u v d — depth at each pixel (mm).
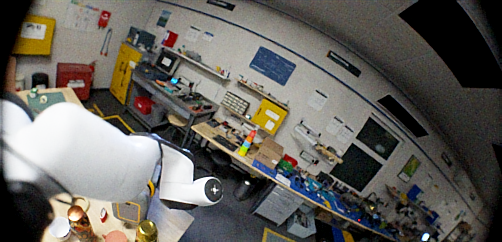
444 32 560
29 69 749
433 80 1105
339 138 2238
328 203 1799
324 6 1416
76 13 1078
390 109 1849
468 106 814
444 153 1782
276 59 2189
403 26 886
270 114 2130
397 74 1653
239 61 2305
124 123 2085
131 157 168
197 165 2345
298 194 1716
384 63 1680
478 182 1408
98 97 2114
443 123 1532
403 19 811
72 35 1219
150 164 219
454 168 1744
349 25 1475
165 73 2308
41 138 60
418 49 962
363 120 2100
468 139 1126
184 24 2338
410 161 2004
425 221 2104
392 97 1662
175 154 354
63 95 707
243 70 2323
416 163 1978
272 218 1904
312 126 2292
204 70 2449
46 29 702
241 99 2197
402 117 1786
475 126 853
